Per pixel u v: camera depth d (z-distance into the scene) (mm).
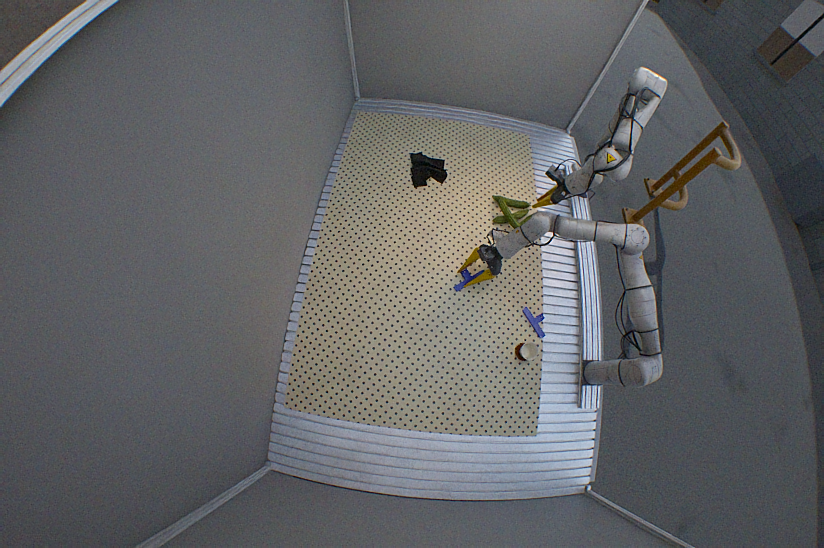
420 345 1019
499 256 956
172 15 265
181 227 441
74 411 214
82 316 241
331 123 1157
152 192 353
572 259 1155
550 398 965
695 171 1407
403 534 594
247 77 523
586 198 1275
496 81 1237
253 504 583
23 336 157
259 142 656
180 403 452
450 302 1075
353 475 858
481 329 1045
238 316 684
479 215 1202
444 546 546
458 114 1416
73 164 201
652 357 678
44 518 137
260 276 787
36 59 115
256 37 497
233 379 665
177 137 379
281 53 624
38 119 143
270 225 808
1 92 97
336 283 1083
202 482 487
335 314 1044
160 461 369
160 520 330
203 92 406
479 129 1379
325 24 818
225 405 622
